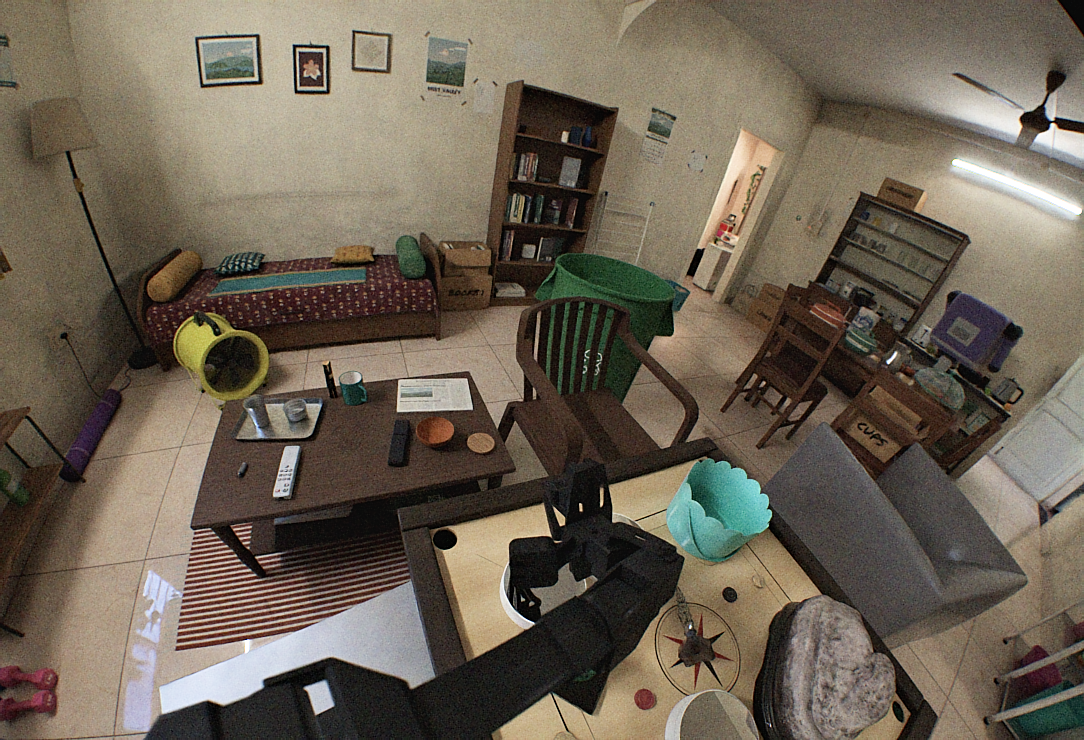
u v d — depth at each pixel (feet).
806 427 7.779
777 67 7.612
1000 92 3.295
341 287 6.183
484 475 3.416
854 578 2.647
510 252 8.772
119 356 5.334
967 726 2.595
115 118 3.896
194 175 5.339
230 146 5.323
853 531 2.782
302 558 3.689
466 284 8.664
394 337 7.636
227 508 2.594
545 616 0.706
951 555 2.649
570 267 6.009
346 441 3.418
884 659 1.066
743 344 11.123
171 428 4.641
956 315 5.480
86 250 4.243
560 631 0.686
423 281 6.881
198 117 4.682
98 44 2.929
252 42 4.223
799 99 8.565
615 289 6.369
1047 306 4.765
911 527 3.211
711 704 1.336
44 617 2.237
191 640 2.703
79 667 2.092
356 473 3.152
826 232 10.318
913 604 2.021
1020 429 8.068
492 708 0.526
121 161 4.431
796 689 1.265
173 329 5.130
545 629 0.691
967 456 6.563
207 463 2.870
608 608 0.739
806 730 1.125
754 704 1.427
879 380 3.960
